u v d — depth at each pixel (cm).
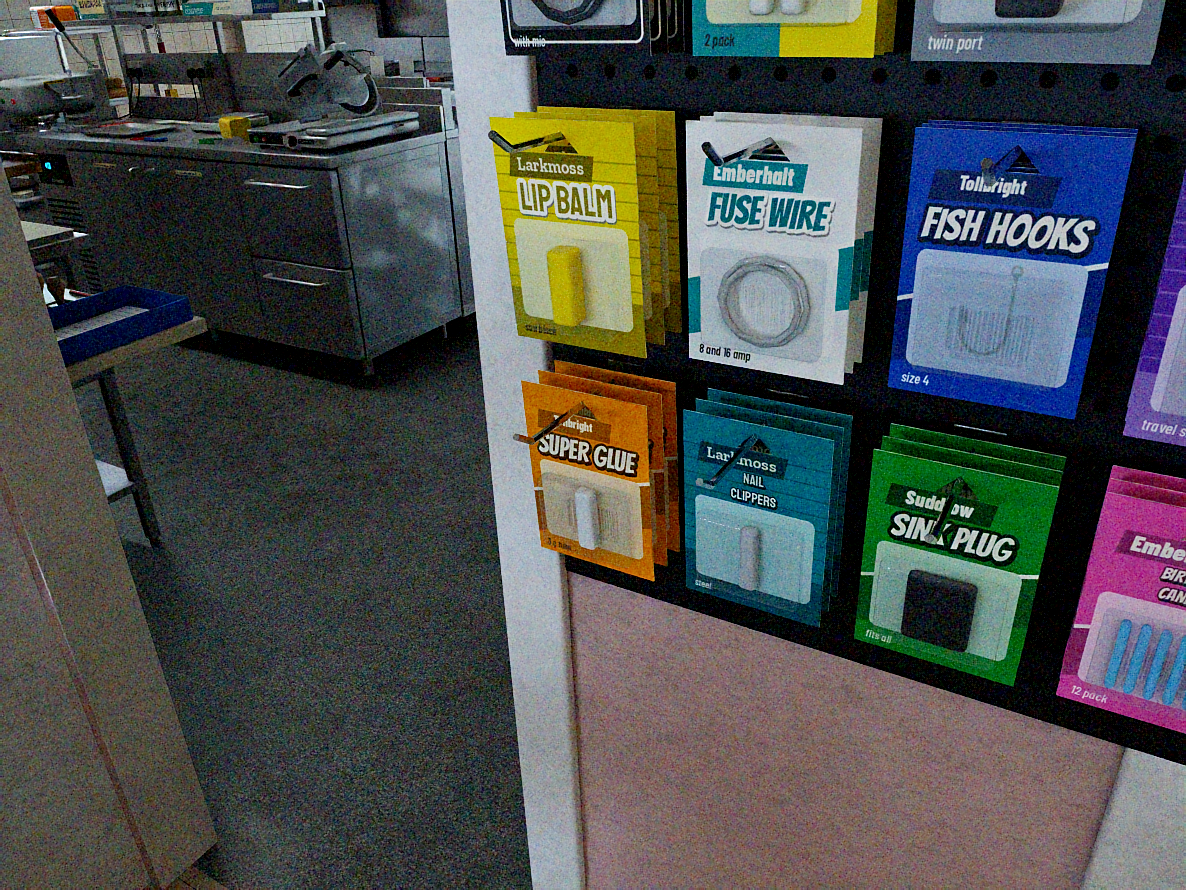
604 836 84.5
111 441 323.6
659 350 57.2
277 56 389.2
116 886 153.9
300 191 328.5
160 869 157.2
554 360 59.4
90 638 136.7
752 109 48.0
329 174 318.1
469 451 307.3
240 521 271.1
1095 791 56.2
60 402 125.4
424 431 322.4
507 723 192.9
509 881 158.4
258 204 342.8
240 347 406.6
